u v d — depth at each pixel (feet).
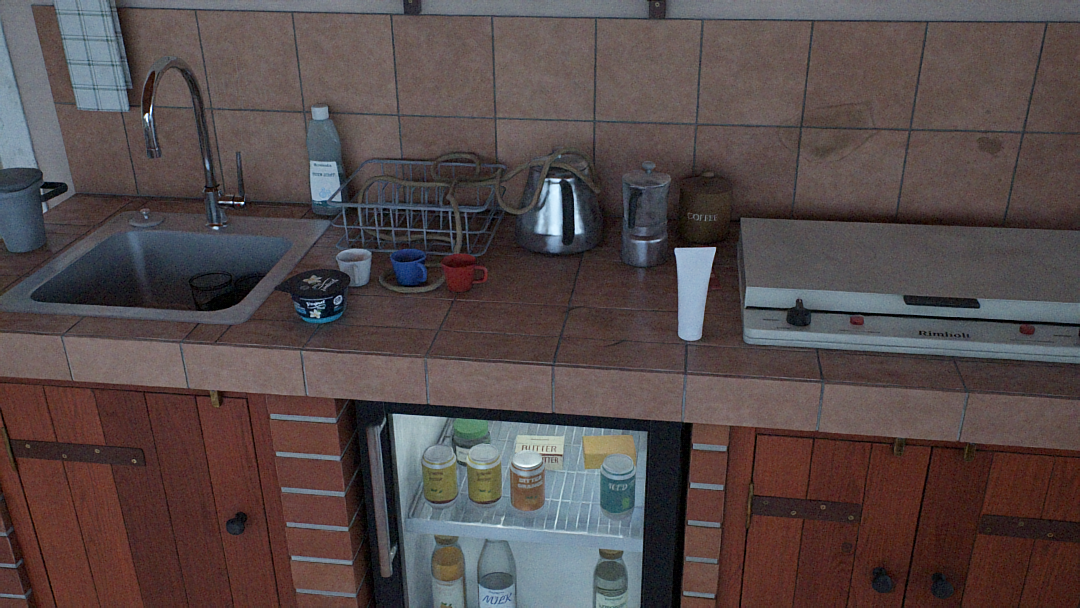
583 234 6.275
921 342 5.085
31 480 6.085
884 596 5.567
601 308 5.635
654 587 5.898
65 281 6.197
